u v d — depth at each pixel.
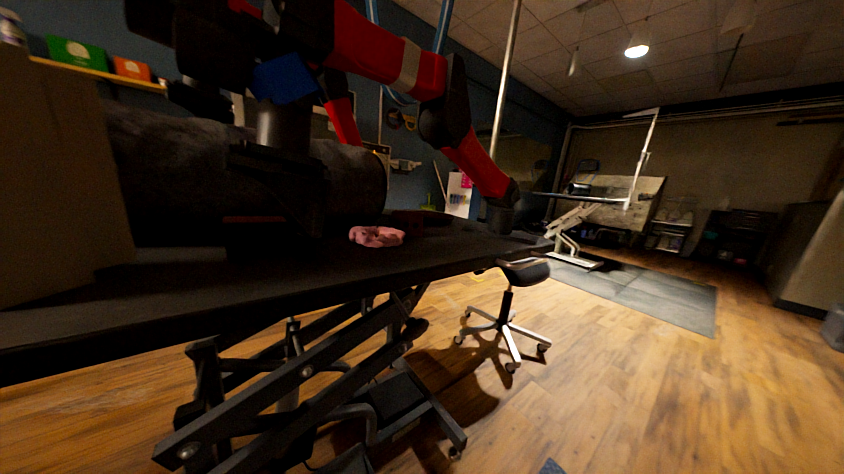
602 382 1.138
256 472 0.679
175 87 0.433
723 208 3.633
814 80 3.068
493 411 0.935
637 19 2.339
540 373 1.155
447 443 0.804
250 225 0.314
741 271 3.533
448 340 1.330
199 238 0.381
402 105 0.551
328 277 0.288
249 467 0.434
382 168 0.543
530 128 4.463
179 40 0.203
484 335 1.406
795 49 2.517
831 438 0.964
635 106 4.484
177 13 0.200
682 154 4.173
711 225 3.944
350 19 0.273
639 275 2.819
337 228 0.542
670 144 4.280
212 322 0.206
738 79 3.196
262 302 0.227
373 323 0.522
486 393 1.013
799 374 1.339
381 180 0.530
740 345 1.571
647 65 3.106
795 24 2.208
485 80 3.457
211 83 0.238
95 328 0.170
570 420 0.930
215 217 0.371
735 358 1.426
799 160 3.302
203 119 0.367
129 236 0.253
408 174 3.080
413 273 0.338
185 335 0.197
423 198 3.340
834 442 0.948
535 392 1.043
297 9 0.232
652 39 2.603
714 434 0.931
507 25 2.611
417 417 0.789
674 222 4.205
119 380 0.909
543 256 0.521
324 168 0.299
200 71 0.223
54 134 0.198
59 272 0.205
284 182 0.266
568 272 2.670
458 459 0.756
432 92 0.372
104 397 0.842
